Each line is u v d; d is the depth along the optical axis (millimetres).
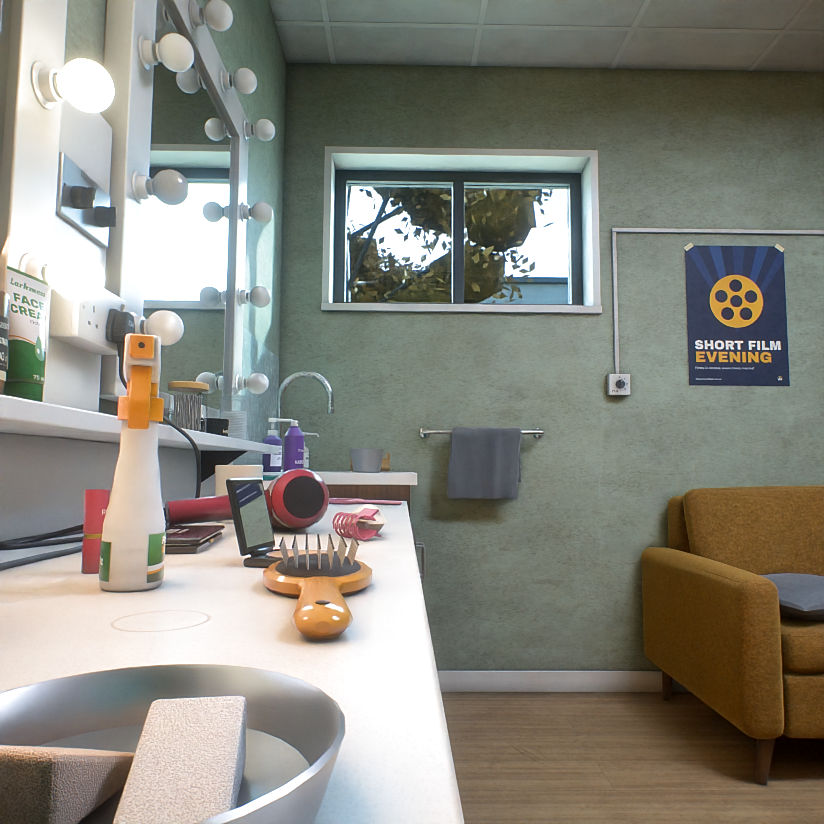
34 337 672
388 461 2456
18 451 817
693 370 2671
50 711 204
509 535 2601
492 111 2758
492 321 2678
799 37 2581
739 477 2638
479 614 2572
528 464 2628
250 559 596
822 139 2773
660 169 2749
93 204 912
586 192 2806
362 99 2753
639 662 2566
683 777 1840
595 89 2775
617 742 2074
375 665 301
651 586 2437
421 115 2751
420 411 2639
